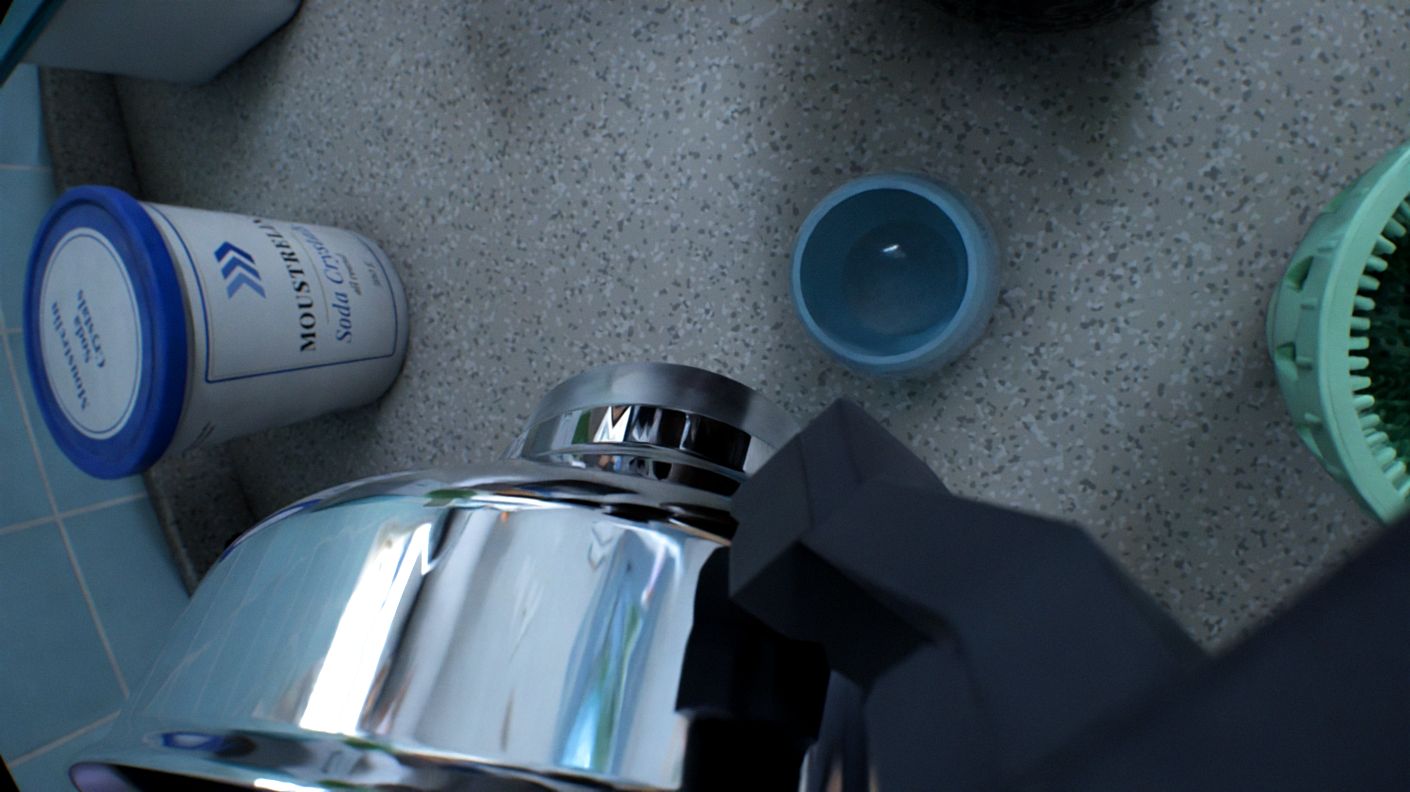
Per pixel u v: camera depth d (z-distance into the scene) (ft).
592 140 0.973
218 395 0.803
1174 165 0.761
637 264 0.976
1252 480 0.775
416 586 0.210
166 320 0.706
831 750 0.198
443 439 1.117
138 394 0.736
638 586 0.214
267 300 0.850
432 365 1.105
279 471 1.248
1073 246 0.806
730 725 0.191
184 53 1.068
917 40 0.829
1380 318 0.630
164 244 0.723
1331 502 0.750
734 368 0.952
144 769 0.297
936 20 0.819
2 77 0.847
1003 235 0.828
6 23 0.801
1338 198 0.541
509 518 0.228
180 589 1.128
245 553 0.252
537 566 0.215
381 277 1.060
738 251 0.930
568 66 0.970
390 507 0.237
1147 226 0.779
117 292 0.729
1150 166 0.769
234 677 0.197
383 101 1.075
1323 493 0.752
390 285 1.073
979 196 0.831
